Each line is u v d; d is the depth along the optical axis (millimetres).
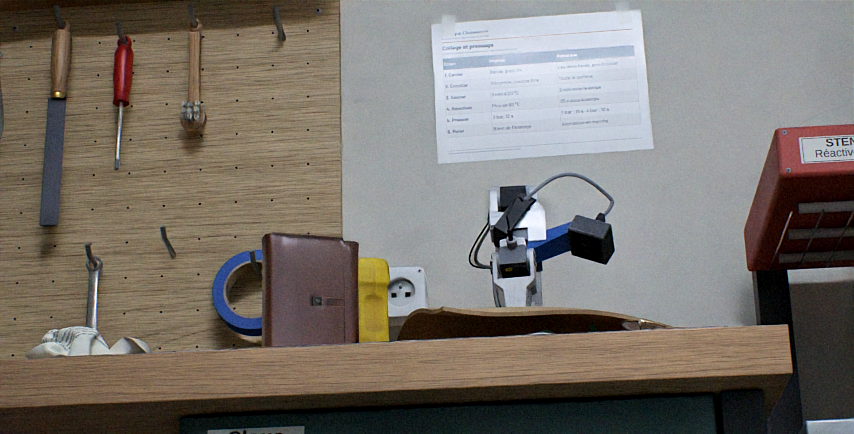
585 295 2237
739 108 2310
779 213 1936
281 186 2303
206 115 2346
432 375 1494
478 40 2373
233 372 1509
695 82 2328
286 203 2294
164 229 2220
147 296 2264
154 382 1511
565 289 2242
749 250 2110
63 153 2343
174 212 2301
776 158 1844
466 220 2285
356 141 2336
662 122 2312
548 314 1575
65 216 2311
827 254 2058
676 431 1513
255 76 2361
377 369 1500
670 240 2254
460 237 2278
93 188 2322
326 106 2337
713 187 2275
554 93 2337
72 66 2387
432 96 2350
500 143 2318
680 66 2337
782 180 1837
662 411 1520
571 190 2288
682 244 2251
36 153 2346
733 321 2211
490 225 1783
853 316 2201
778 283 2128
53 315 2265
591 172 2295
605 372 1484
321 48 2368
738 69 2330
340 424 1539
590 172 2295
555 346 1495
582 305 2233
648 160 2295
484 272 2259
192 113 2293
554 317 1668
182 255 2280
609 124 2316
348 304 1623
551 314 1659
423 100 2349
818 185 1853
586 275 2247
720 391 1524
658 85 2330
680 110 2316
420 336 1700
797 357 2188
